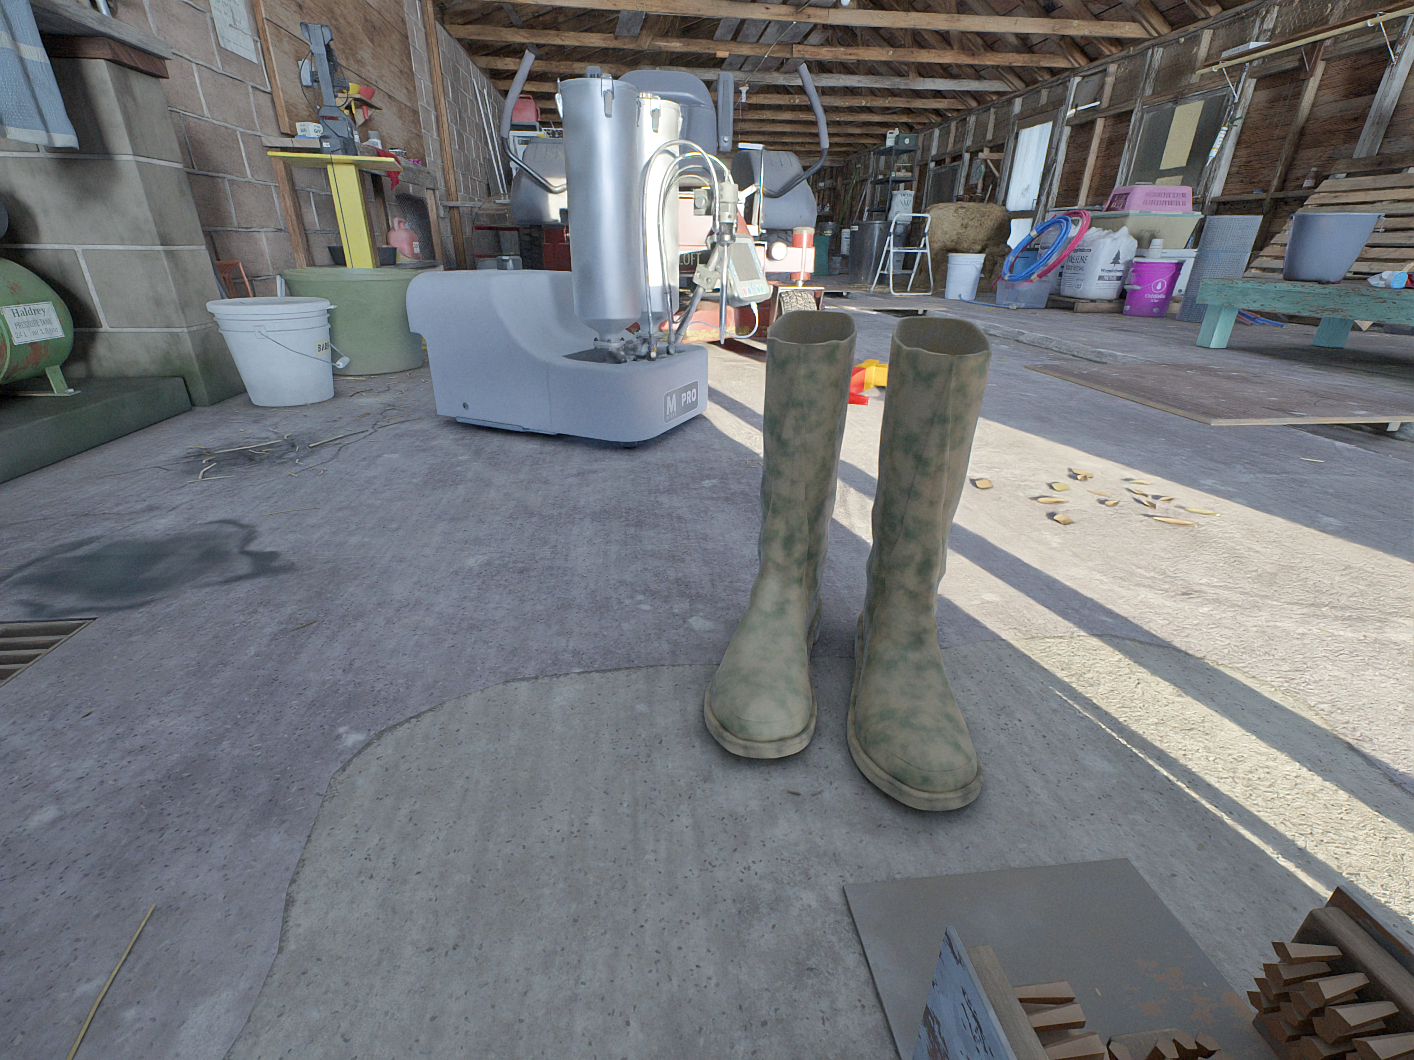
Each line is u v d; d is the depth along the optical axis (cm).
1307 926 33.7
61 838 50.2
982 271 676.7
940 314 461.9
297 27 323.8
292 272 205.5
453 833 51.1
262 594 84.8
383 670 70.3
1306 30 491.5
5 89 108.9
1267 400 199.5
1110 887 47.2
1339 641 78.4
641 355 158.7
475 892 46.5
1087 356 311.8
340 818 52.3
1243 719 65.0
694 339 253.7
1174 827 52.7
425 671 70.3
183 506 111.8
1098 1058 28.3
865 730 57.9
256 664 71.0
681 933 44.0
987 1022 28.0
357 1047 37.5
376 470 130.5
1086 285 473.1
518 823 52.1
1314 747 61.5
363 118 389.2
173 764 57.4
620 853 49.7
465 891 46.6
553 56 917.0
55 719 62.5
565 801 54.2
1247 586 91.0
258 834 50.8
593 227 131.2
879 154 1093.0
